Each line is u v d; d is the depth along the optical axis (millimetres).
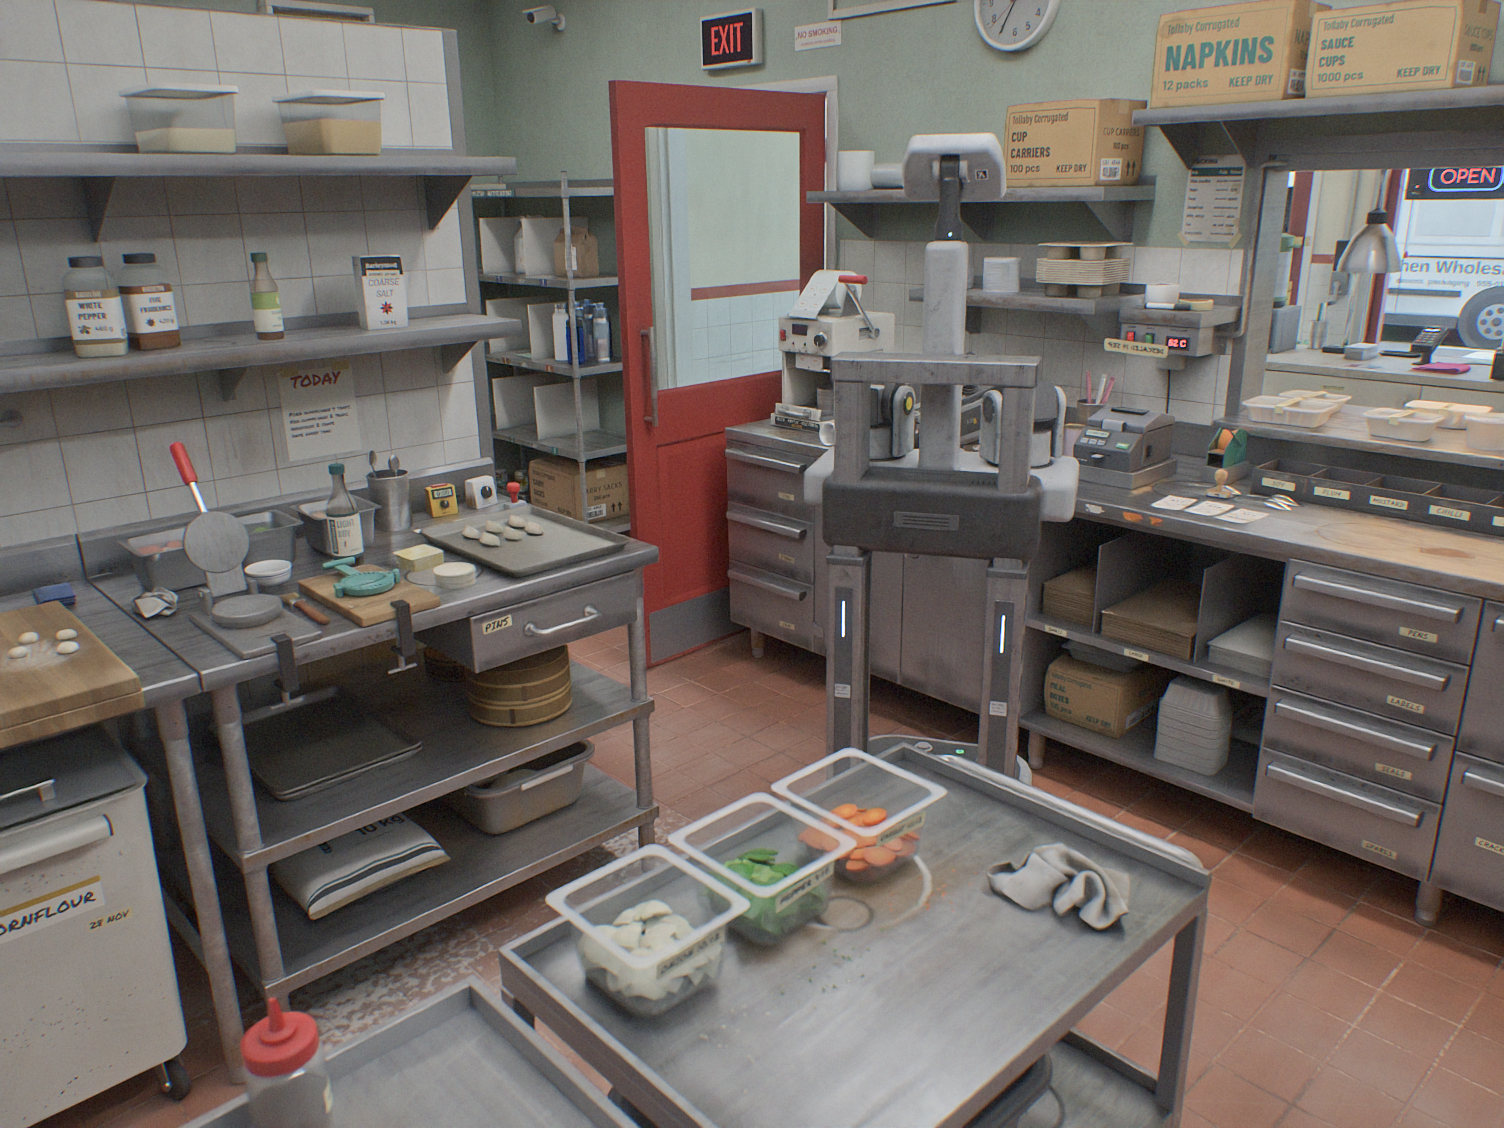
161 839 2741
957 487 2381
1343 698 2656
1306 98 2830
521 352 5687
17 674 1947
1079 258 3499
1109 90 3457
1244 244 3264
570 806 2915
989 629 2436
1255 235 3222
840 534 2483
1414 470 3058
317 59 2660
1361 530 2728
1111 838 1505
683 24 4733
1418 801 2584
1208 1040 2361
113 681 1913
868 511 2448
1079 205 3613
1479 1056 2305
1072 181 3311
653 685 4107
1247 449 3379
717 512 4324
